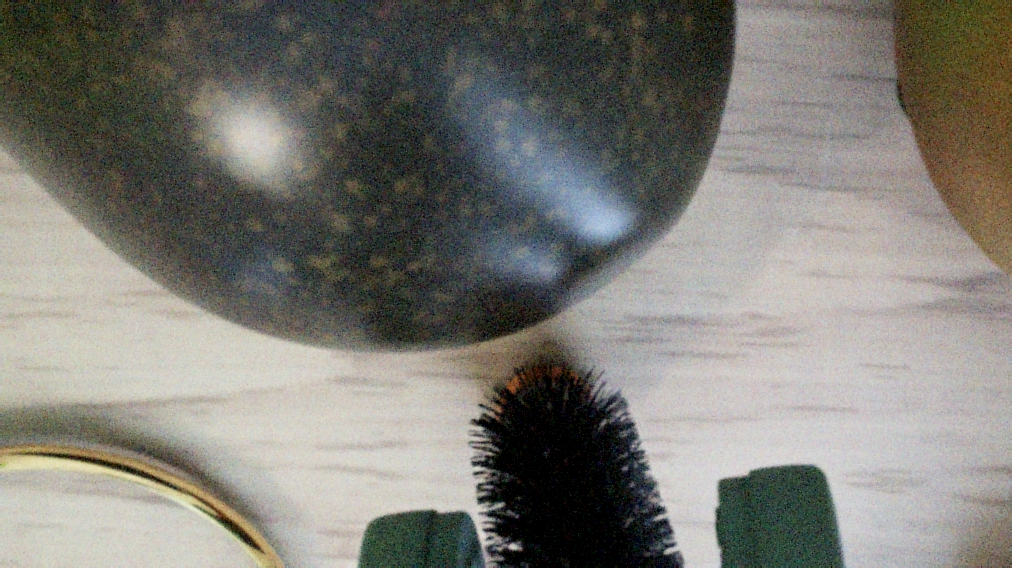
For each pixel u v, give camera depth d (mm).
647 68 140
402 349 157
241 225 142
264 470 217
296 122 134
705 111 149
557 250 145
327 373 213
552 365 215
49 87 140
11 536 217
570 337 215
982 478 228
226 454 216
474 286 147
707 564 229
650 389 219
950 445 226
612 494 189
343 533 222
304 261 143
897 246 215
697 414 221
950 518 230
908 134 209
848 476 226
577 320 214
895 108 208
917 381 222
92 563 220
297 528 221
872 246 214
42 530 217
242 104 134
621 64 138
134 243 150
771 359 219
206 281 150
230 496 218
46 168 149
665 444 222
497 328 155
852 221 213
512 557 179
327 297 147
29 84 141
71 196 150
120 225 149
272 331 156
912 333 219
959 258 216
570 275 150
